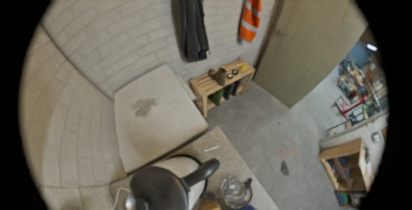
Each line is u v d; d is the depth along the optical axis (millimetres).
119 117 499
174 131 452
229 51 1032
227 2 538
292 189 787
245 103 1483
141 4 323
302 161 950
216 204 222
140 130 457
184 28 482
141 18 389
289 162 985
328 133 1060
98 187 205
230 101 1512
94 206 132
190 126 461
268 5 667
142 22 412
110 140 450
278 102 1466
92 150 284
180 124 468
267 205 224
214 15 602
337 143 673
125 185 272
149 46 559
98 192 189
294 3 457
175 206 105
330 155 702
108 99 605
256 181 278
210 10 553
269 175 949
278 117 1332
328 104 1370
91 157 260
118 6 260
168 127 462
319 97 1481
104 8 219
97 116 418
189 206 112
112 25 316
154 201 105
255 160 1069
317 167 839
